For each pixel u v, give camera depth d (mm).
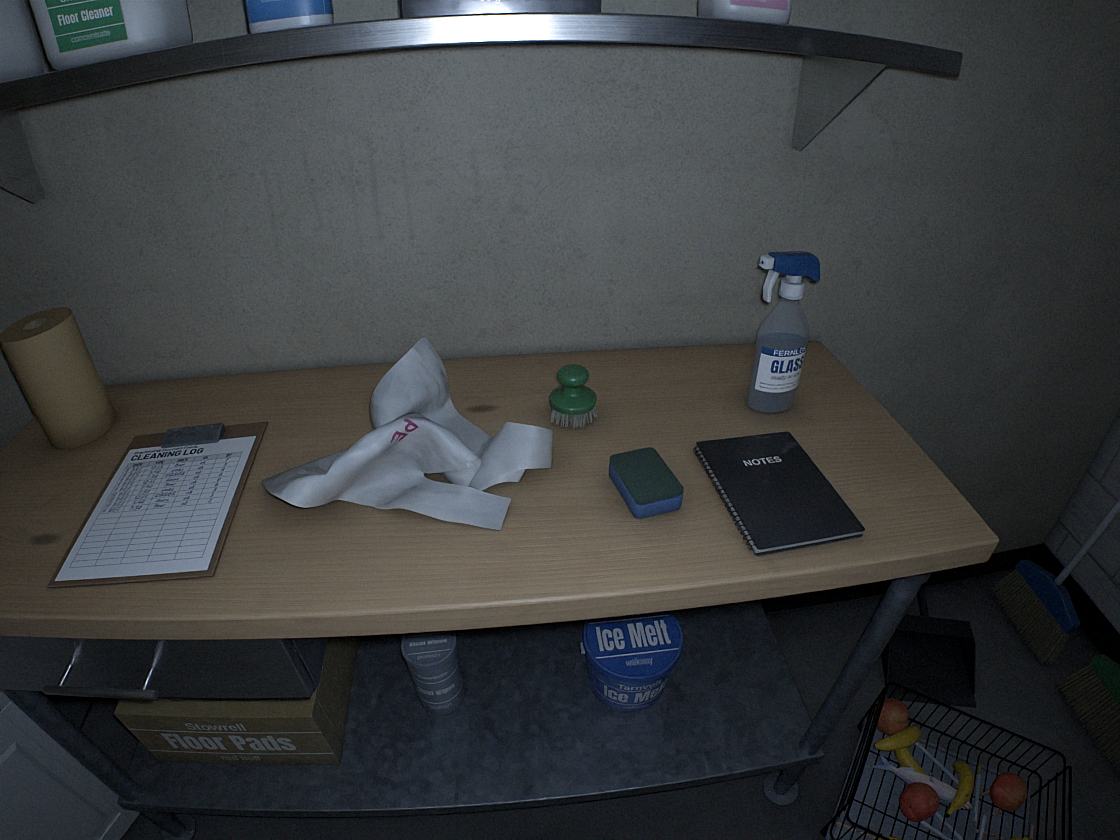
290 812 992
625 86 835
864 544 674
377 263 955
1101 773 1128
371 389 972
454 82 809
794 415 900
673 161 907
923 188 961
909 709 1349
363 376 1008
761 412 908
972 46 815
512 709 1184
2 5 542
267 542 686
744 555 667
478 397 949
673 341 1098
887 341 1145
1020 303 1121
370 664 1269
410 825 1167
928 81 849
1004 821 1046
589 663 1146
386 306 1000
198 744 1001
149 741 991
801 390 961
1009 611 1535
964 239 1025
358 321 1010
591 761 1090
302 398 952
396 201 900
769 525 690
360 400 945
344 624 614
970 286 1087
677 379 990
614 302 1041
